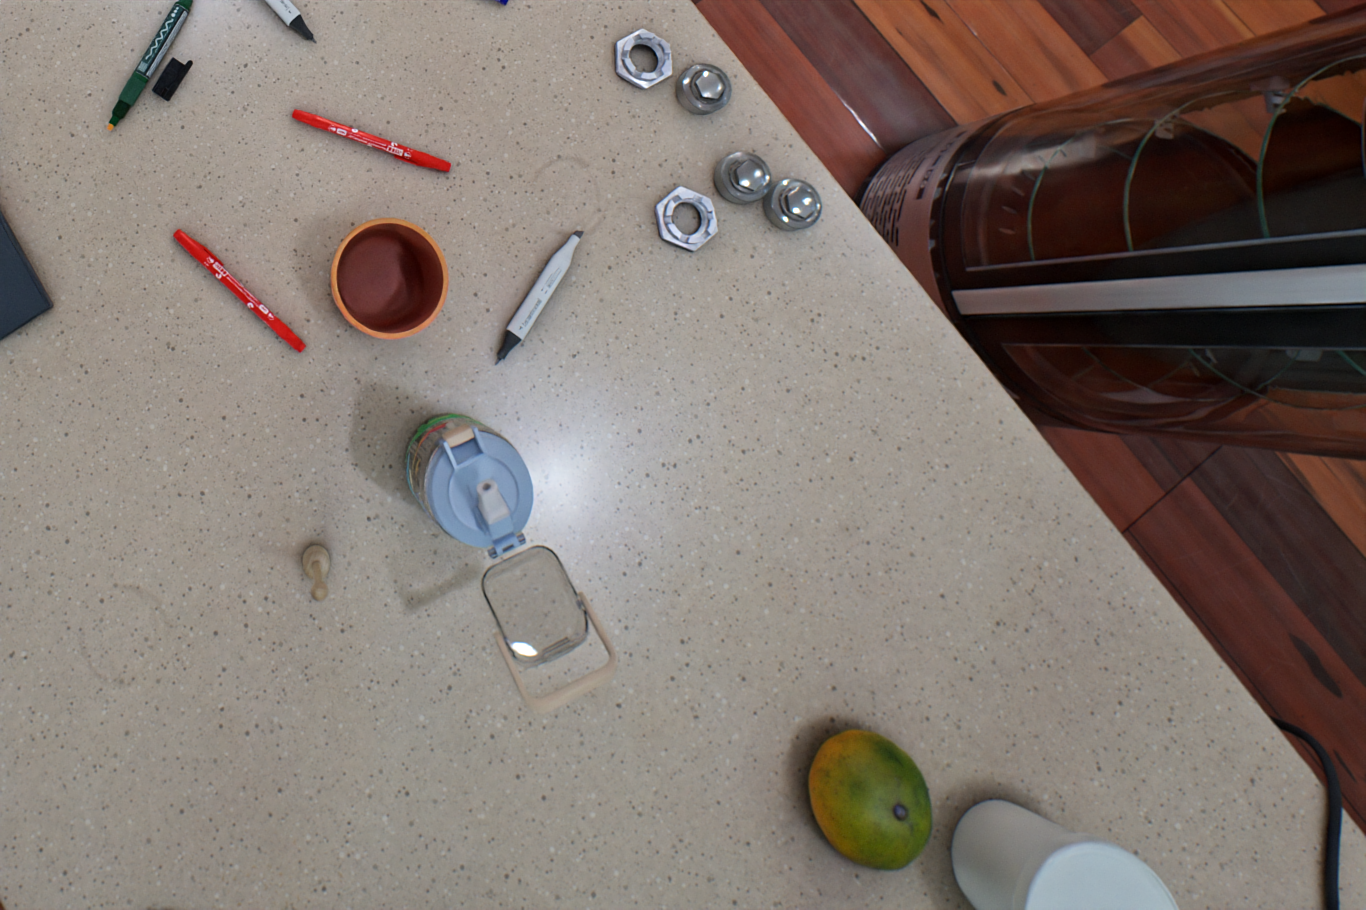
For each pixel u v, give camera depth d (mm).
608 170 932
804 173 932
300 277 904
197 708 814
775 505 857
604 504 856
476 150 936
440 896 781
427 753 807
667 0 976
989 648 829
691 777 803
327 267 907
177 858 787
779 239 916
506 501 705
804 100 1869
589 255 911
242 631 829
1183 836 795
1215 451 1712
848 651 828
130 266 906
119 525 849
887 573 844
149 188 924
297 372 883
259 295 900
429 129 941
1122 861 705
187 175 928
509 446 725
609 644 656
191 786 800
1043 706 818
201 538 847
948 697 820
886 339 893
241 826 793
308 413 874
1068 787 803
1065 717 816
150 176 927
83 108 944
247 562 843
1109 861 705
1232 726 815
